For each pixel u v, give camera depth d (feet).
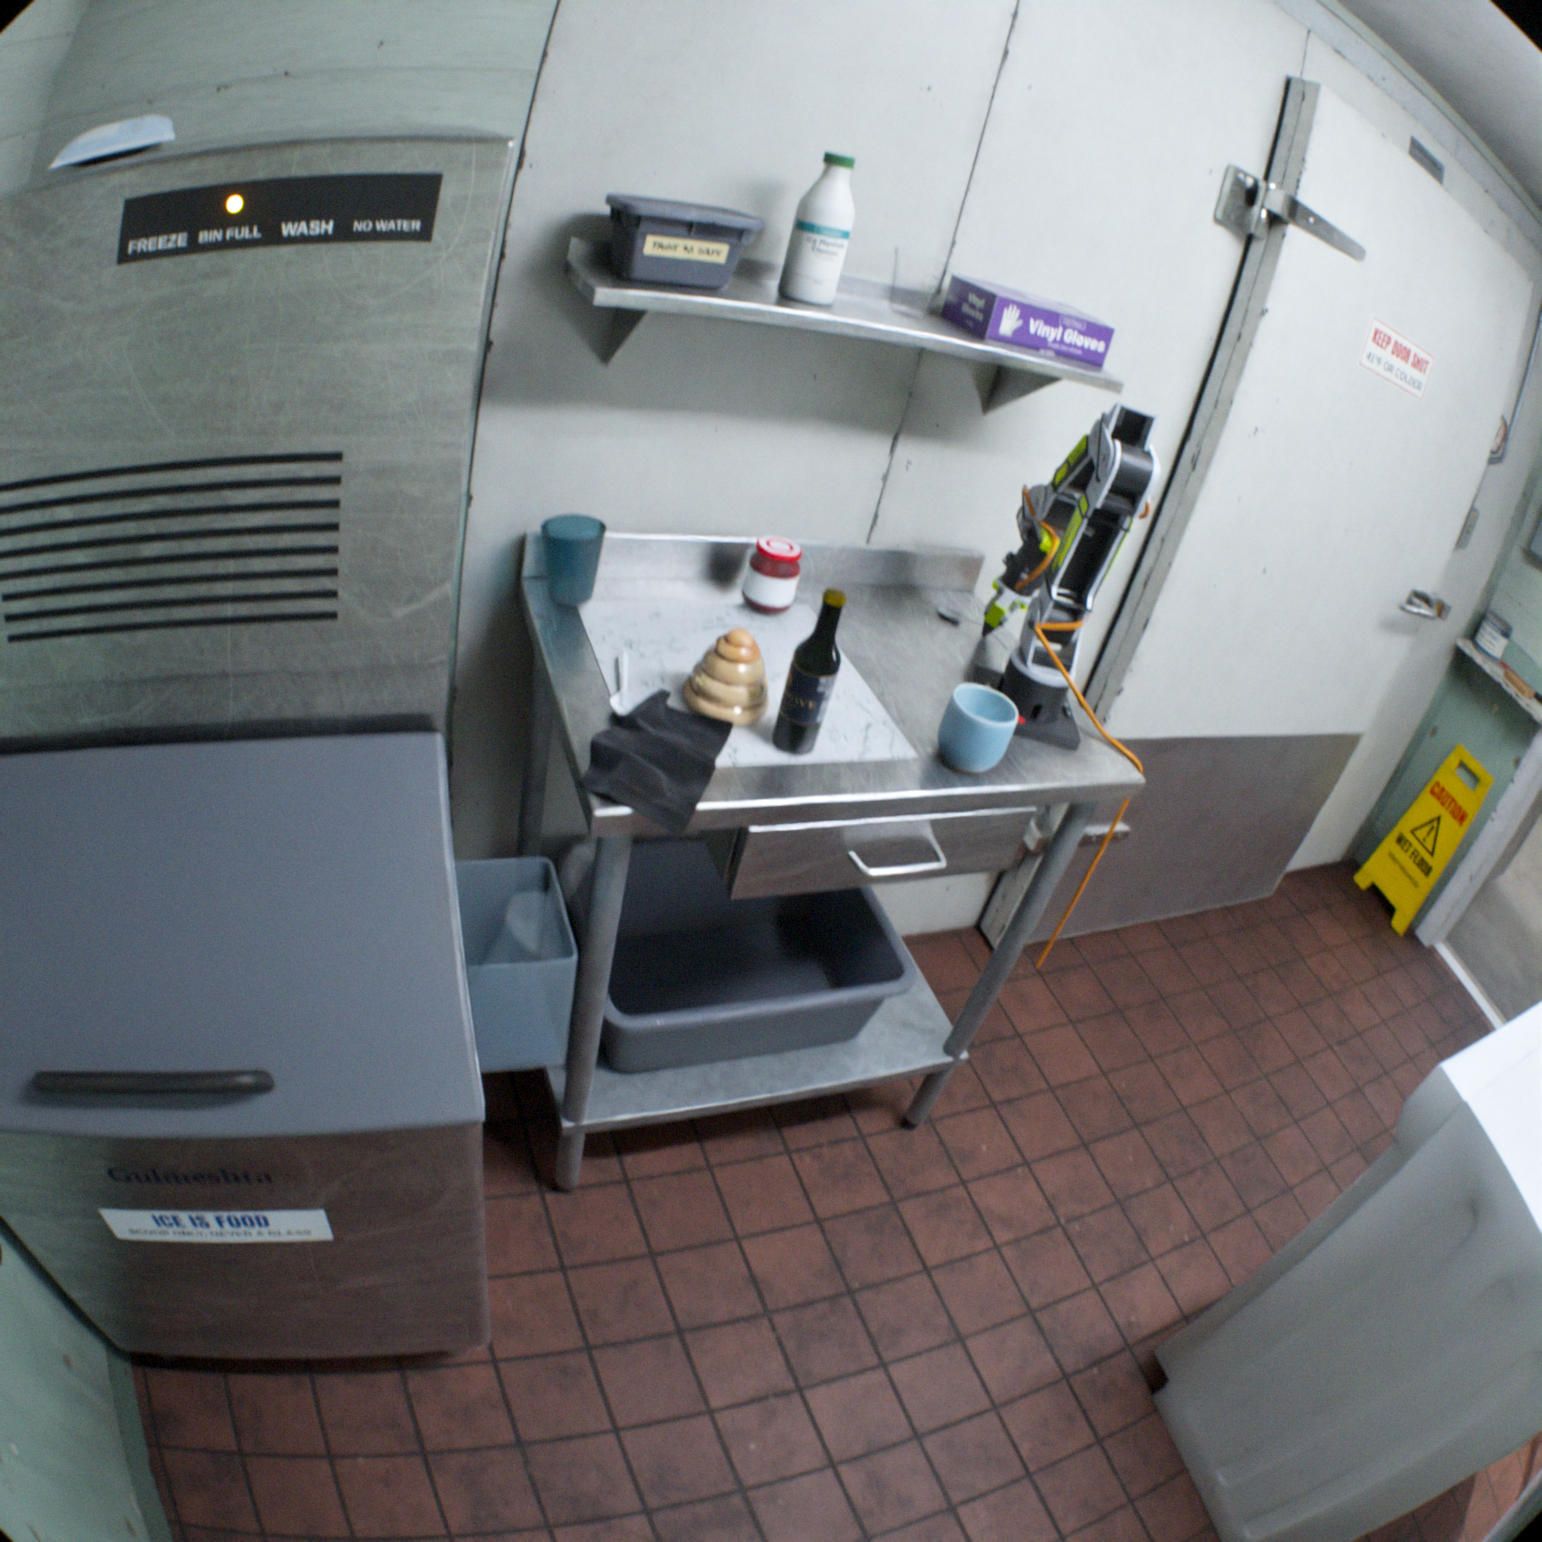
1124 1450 4.314
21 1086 2.021
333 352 2.054
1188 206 4.307
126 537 2.104
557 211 3.527
